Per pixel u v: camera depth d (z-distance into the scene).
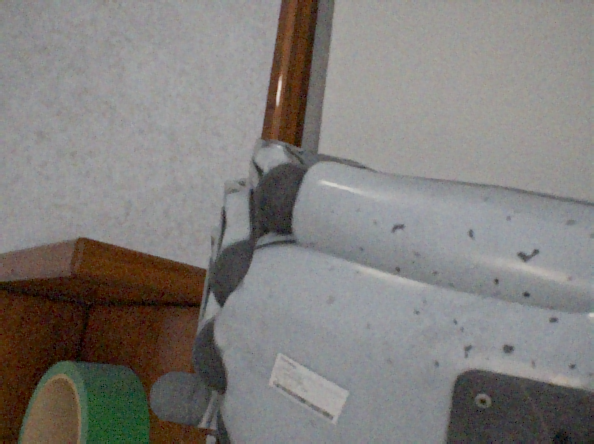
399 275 0.095
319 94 0.692
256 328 0.103
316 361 0.098
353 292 0.095
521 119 0.398
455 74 0.454
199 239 0.517
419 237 0.090
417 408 0.092
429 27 0.492
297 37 0.632
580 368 0.081
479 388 0.085
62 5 0.435
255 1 0.616
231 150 0.562
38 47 0.416
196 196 0.520
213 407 0.162
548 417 0.082
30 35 0.413
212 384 0.118
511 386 0.083
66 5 0.438
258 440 0.114
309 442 0.106
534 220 0.087
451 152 0.434
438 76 0.467
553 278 0.084
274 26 0.637
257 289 0.102
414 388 0.091
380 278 0.095
